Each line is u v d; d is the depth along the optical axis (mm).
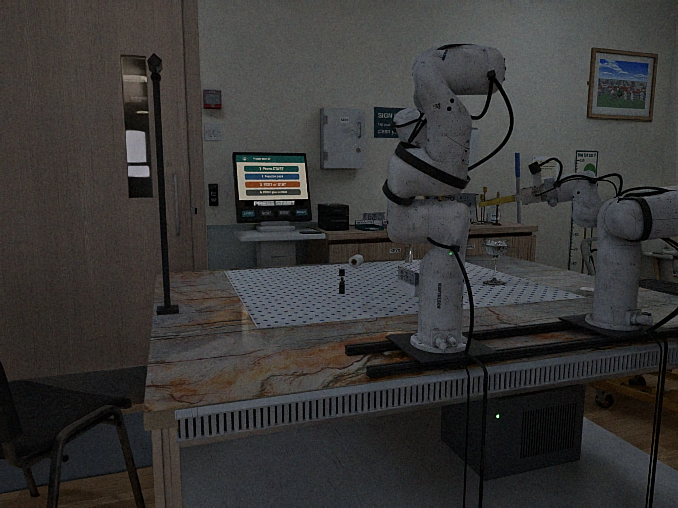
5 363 2469
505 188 3249
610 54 3354
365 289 1760
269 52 2662
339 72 2796
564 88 3286
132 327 2635
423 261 1077
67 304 2520
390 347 1145
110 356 2620
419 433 1930
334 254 2501
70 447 2264
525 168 3277
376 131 2912
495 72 952
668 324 1352
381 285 1824
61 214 2456
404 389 969
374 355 1118
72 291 2519
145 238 2594
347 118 2777
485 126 3139
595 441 1873
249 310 1486
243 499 1536
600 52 3326
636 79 3452
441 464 1723
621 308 1218
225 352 1136
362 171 2921
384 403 959
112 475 2061
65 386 2570
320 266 2203
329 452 1797
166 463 893
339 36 2768
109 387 2639
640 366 1160
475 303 1569
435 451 1804
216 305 1546
